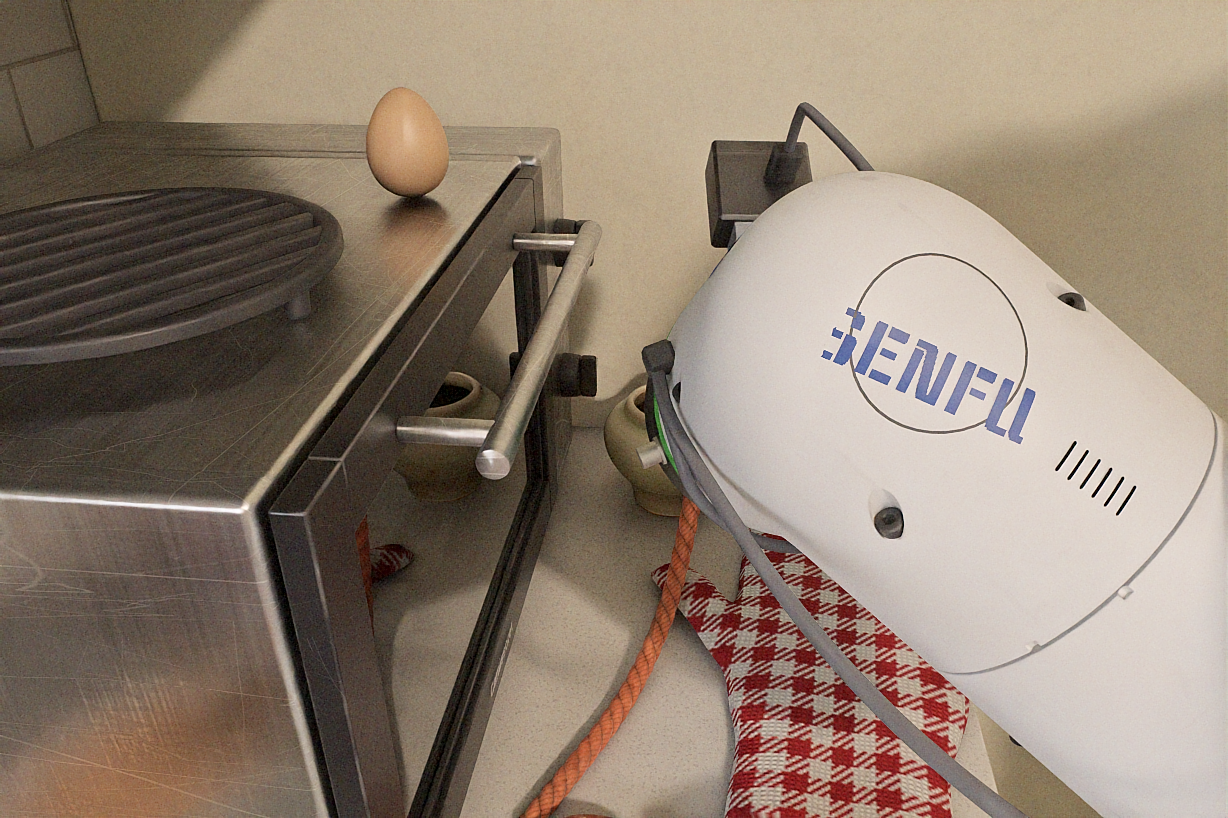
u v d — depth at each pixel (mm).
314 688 301
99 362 341
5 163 578
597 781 496
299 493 275
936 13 624
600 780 497
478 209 490
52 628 297
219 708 305
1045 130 651
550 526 688
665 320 755
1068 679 236
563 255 628
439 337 383
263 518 271
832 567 262
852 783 472
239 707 304
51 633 298
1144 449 228
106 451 288
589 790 492
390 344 368
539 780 497
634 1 643
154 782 328
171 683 302
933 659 264
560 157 642
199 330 331
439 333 383
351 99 700
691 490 320
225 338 357
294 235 402
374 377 337
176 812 335
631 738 520
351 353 344
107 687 307
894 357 225
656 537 675
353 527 302
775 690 526
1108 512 225
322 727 309
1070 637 231
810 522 251
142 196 457
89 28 698
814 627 223
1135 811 252
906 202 234
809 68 650
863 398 227
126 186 532
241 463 281
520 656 576
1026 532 227
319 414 308
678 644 582
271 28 682
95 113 725
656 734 522
